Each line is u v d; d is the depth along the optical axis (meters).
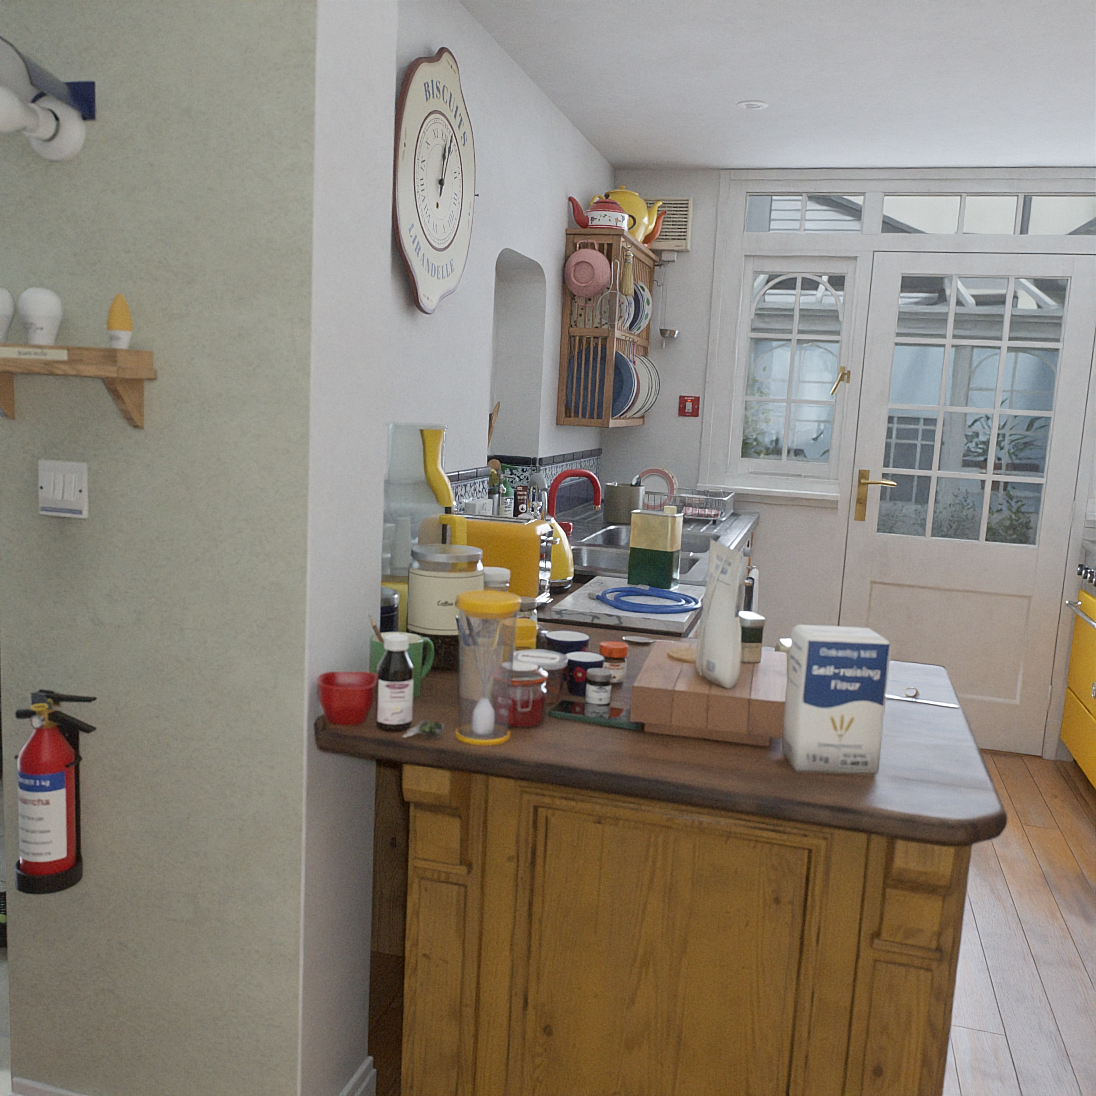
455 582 1.800
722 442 4.397
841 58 2.840
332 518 1.570
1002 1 2.395
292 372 1.480
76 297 1.560
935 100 3.175
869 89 3.101
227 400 1.514
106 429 1.575
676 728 1.550
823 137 3.677
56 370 1.483
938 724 1.676
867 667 1.398
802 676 1.402
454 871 1.550
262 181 1.456
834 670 1.397
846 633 1.416
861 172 4.107
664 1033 1.544
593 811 1.511
